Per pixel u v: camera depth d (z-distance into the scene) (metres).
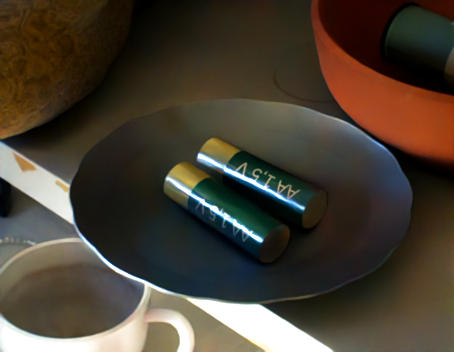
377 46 0.514
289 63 0.547
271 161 0.483
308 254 0.440
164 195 0.466
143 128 0.485
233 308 0.434
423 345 0.409
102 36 0.498
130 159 0.472
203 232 0.449
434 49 0.480
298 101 0.523
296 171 0.479
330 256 0.435
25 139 0.498
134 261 0.424
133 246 0.433
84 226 0.435
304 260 0.437
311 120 0.491
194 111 0.494
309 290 0.411
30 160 0.488
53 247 0.767
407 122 0.441
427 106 0.431
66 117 0.511
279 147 0.486
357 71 0.442
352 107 0.458
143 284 0.744
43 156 0.489
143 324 0.729
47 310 0.784
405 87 0.432
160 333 0.801
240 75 0.539
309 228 0.450
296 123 0.491
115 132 0.480
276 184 0.448
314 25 0.466
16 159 0.493
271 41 0.562
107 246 0.428
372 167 0.469
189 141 0.485
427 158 0.456
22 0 0.479
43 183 0.487
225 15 0.580
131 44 0.558
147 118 0.488
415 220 0.461
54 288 0.782
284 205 0.446
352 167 0.471
